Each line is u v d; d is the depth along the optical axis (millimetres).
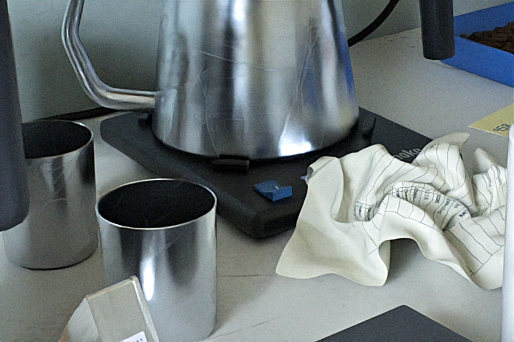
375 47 1119
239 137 827
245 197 786
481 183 783
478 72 1034
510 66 997
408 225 715
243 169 822
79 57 855
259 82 818
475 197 787
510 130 607
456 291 713
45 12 965
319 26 827
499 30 1095
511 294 619
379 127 885
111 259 653
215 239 665
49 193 733
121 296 554
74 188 740
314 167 776
